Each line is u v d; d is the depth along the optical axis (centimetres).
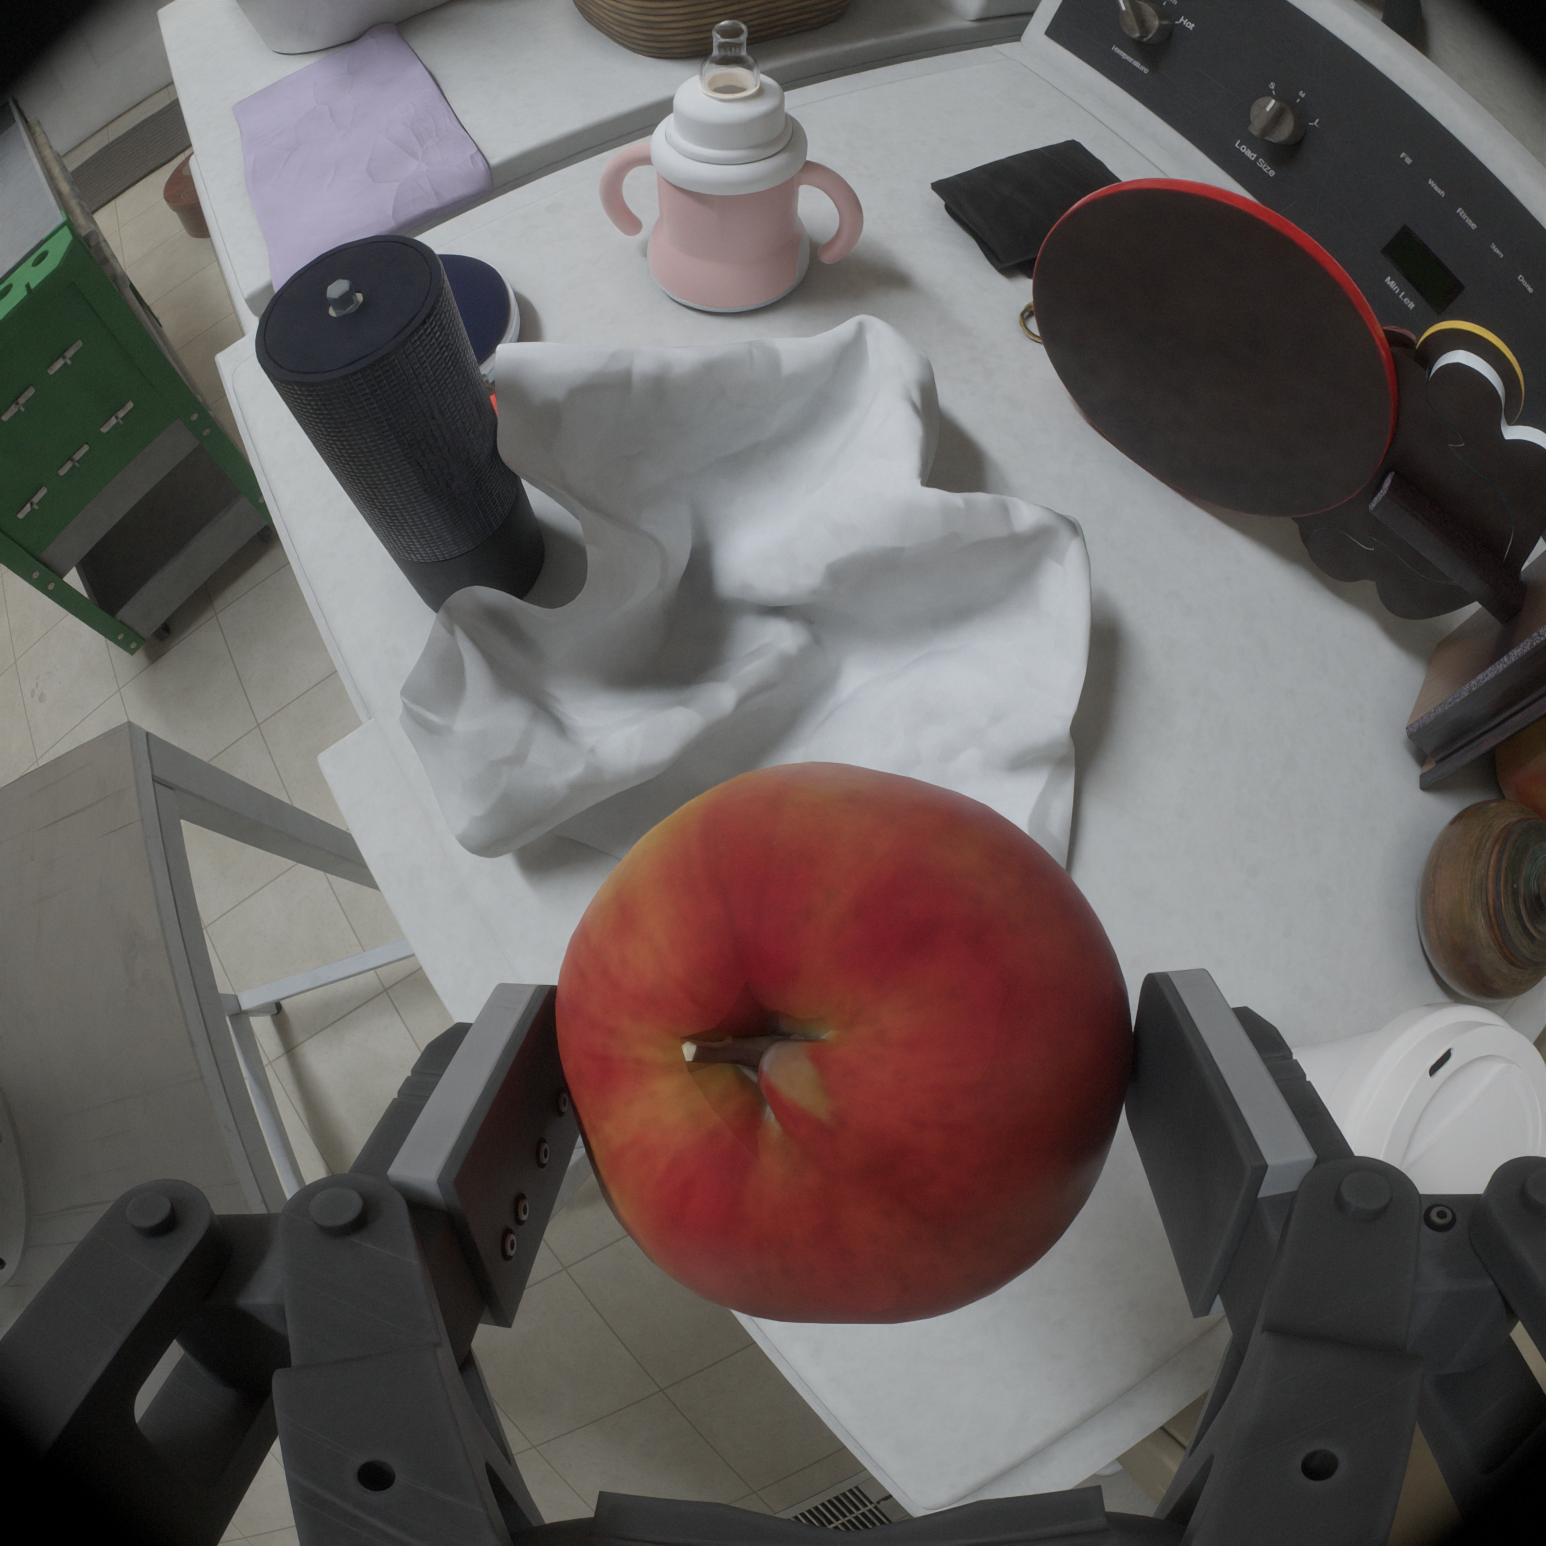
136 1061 31.4
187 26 50.5
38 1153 29.6
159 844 35.0
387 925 120.9
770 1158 8.1
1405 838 32.6
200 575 123.1
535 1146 9.2
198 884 120.4
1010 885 9.0
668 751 28.2
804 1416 105.8
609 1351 107.3
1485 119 28.8
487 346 33.6
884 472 27.0
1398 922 31.7
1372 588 35.4
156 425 94.8
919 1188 7.7
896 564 28.2
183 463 130.1
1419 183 33.6
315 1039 116.1
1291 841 32.3
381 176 42.4
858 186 39.7
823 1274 7.9
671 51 45.2
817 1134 7.9
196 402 97.4
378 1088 115.1
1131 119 46.5
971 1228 7.9
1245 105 39.4
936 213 39.4
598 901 9.7
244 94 46.0
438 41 47.0
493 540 28.7
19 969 31.8
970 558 28.1
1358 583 35.4
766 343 29.0
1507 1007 31.0
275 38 44.9
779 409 30.5
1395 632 35.0
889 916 8.3
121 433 90.5
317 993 117.8
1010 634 30.3
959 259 38.6
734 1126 8.3
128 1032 31.6
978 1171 7.8
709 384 28.2
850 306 37.5
